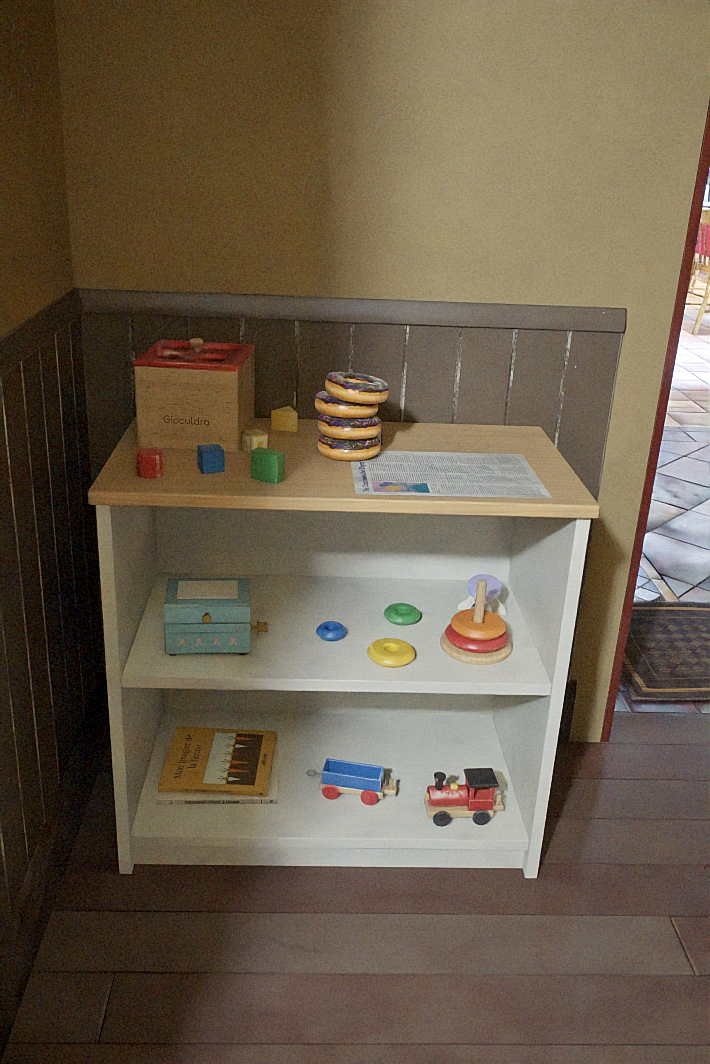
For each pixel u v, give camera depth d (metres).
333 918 1.605
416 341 1.741
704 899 1.681
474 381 1.773
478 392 1.781
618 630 1.999
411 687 1.554
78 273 1.687
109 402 1.768
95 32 1.543
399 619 1.715
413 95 1.593
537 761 1.642
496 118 1.610
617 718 2.197
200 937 1.556
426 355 1.752
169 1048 1.368
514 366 1.765
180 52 1.557
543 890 1.685
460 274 1.708
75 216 1.650
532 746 1.680
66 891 1.636
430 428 1.758
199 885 1.662
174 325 1.717
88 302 1.691
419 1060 1.366
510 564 1.898
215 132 1.605
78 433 1.713
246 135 1.609
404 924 1.600
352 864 1.717
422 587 1.873
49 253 1.530
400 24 1.551
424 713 2.032
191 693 1.996
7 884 1.363
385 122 1.607
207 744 1.865
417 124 1.610
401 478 1.496
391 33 1.556
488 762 1.889
